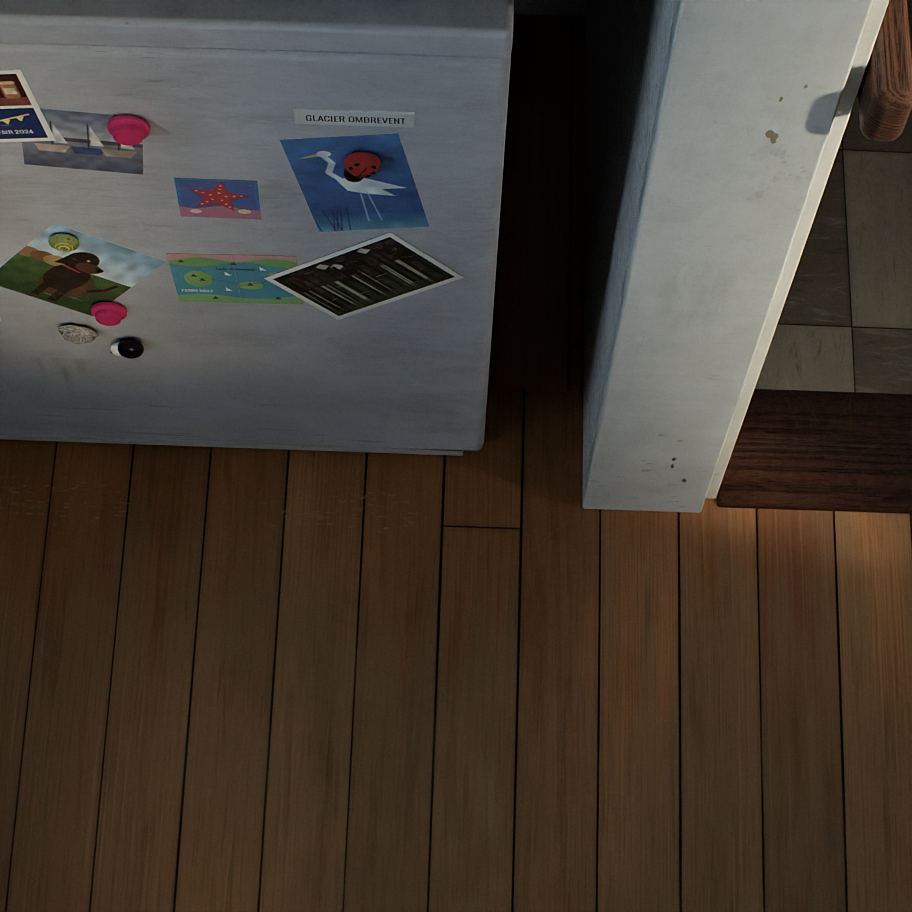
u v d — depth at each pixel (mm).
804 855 2058
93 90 1508
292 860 2049
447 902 2035
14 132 1564
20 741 2092
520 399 2249
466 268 1746
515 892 2040
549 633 2146
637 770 2090
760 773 2091
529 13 2442
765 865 2054
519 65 2416
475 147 1566
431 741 2099
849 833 2067
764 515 2200
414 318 1836
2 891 2032
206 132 1558
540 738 2102
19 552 2171
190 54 1463
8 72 1488
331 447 2201
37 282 1793
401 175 1607
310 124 1543
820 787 2086
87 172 1618
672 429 1998
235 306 1825
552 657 2136
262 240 1712
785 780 2088
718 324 1787
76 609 2148
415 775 2085
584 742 2101
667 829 2067
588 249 2249
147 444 2208
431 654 2135
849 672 2134
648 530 2192
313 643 2138
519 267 2312
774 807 2077
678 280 1715
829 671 2134
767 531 2193
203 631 2141
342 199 1645
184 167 1607
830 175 2365
